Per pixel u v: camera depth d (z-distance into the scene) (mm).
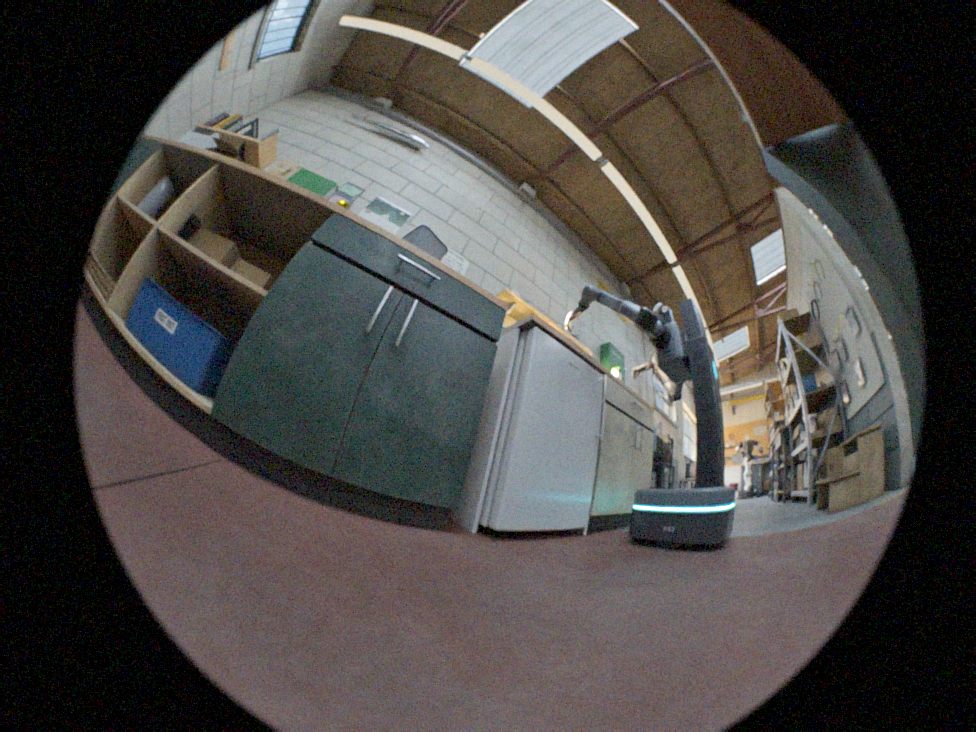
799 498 1067
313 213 638
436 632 170
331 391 556
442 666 110
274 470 439
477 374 853
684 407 4942
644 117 1461
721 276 2924
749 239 2184
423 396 718
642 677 74
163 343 234
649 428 1571
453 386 787
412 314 755
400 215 1410
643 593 301
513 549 623
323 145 1079
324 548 273
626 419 1348
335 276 616
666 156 1779
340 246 637
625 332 3095
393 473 604
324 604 140
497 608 262
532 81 1412
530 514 786
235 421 363
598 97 1415
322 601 143
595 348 2453
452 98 1591
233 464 341
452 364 804
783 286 2330
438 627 182
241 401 386
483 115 1785
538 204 2594
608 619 223
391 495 582
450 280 876
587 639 175
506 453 830
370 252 702
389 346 687
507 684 94
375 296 689
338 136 1162
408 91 1395
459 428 763
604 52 889
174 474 113
